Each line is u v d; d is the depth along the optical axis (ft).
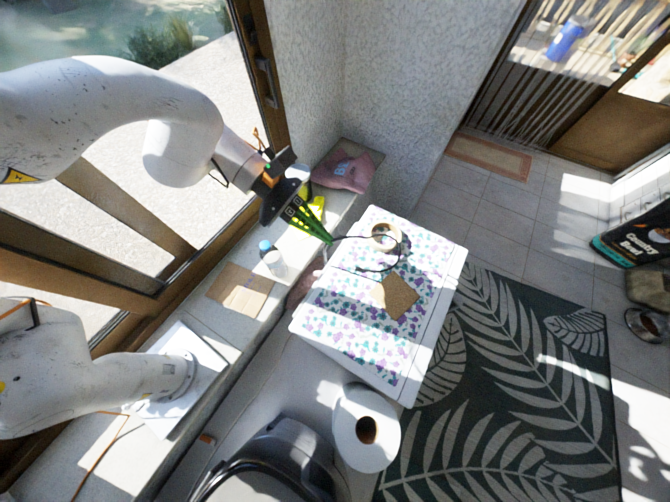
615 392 4.451
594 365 4.654
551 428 4.156
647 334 4.824
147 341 1.941
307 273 2.515
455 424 4.156
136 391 1.328
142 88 0.684
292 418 2.121
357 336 1.646
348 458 1.428
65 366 0.989
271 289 2.172
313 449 1.555
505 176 7.092
